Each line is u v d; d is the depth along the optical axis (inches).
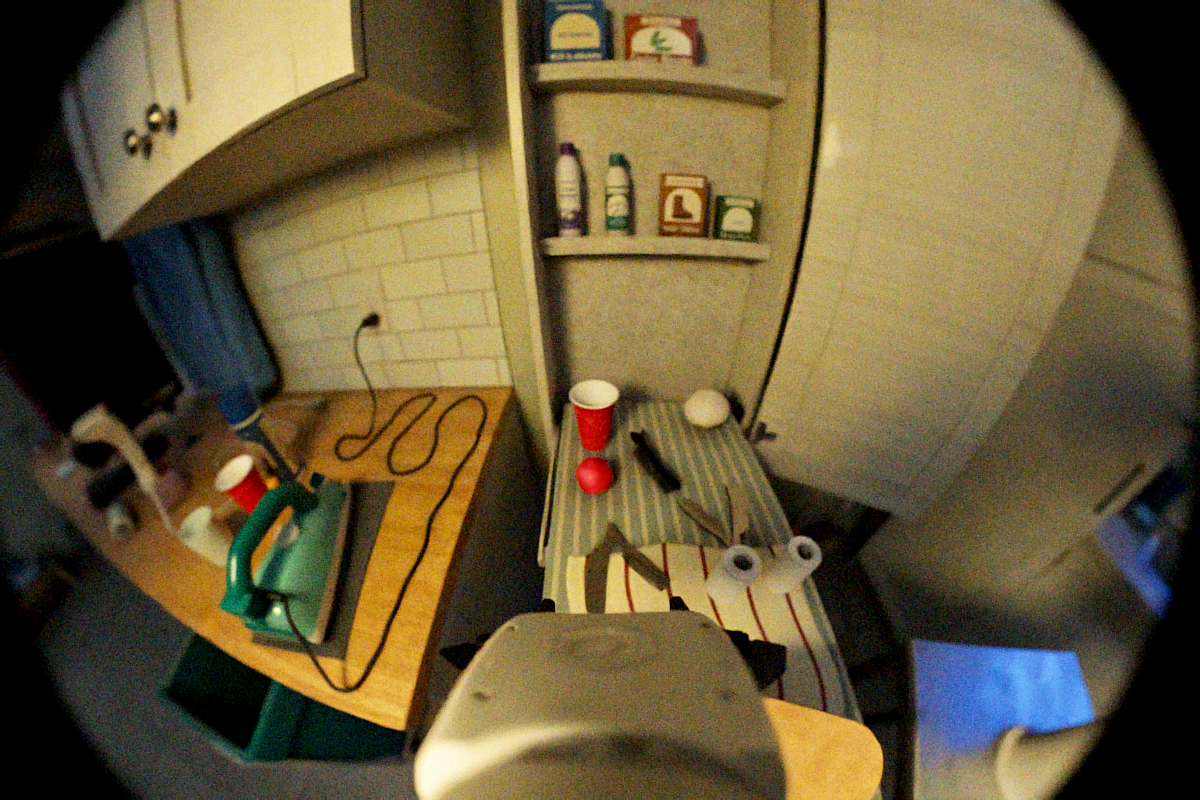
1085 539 8.72
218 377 24.49
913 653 9.14
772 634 11.06
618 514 17.39
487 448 21.91
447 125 14.74
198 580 10.50
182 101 4.59
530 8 11.65
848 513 43.57
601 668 3.14
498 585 21.78
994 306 10.05
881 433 17.75
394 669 9.82
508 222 20.75
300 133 9.03
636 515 17.29
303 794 14.84
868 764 3.54
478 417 24.91
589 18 11.32
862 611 35.98
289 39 4.73
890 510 19.53
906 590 29.64
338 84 6.48
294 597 9.51
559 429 25.76
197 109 5.08
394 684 9.27
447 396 27.60
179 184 7.15
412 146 16.84
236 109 5.70
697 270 22.19
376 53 6.59
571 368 27.39
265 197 17.17
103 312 14.09
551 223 20.44
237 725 10.59
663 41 11.91
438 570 14.18
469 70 13.99
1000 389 11.30
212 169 7.84
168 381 23.77
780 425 21.97
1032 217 6.67
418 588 13.25
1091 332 9.26
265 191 16.05
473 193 19.16
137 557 9.83
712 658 3.23
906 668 9.04
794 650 10.23
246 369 23.17
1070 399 11.65
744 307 23.73
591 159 17.88
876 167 10.90
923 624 25.00
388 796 18.21
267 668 8.19
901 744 6.39
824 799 3.36
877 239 12.81
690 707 2.26
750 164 17.42
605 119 16.30
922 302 12.79
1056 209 5.52
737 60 13.24
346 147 13.62
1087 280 8.83
